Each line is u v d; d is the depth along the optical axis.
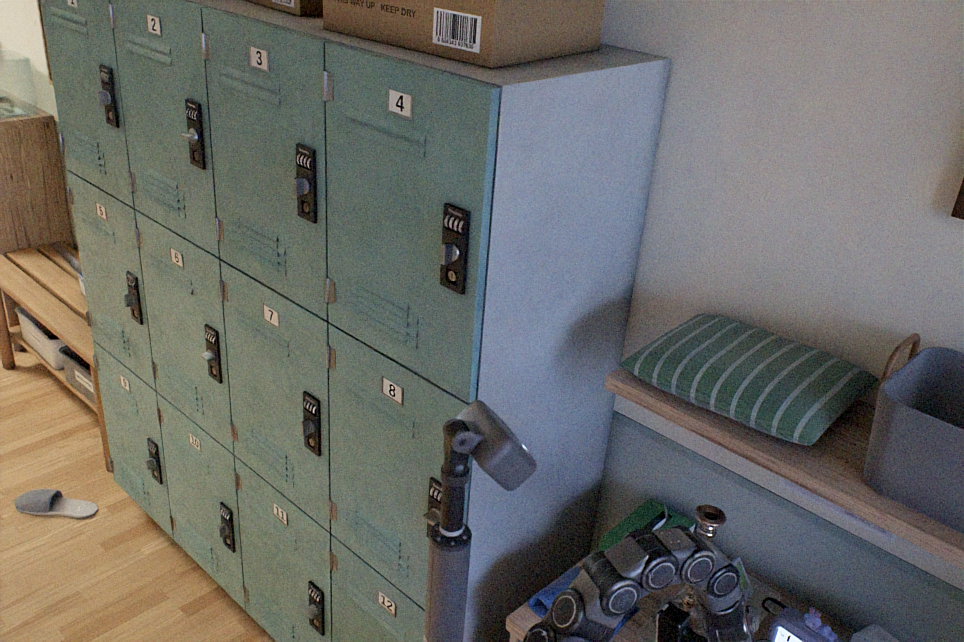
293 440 1.903
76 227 2.416
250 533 2.202
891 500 1.210
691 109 1.510
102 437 2.949
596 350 1.688
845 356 1.446
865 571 1.535
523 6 1.322
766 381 1.320
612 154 1.480
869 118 1.309
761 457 1.296
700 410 1.385
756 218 1.485
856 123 1.325
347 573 1.908
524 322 1.474
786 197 1.436
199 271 1.979
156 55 1.827
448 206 1.329
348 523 1.841
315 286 1.664
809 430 1.250
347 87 1.425
